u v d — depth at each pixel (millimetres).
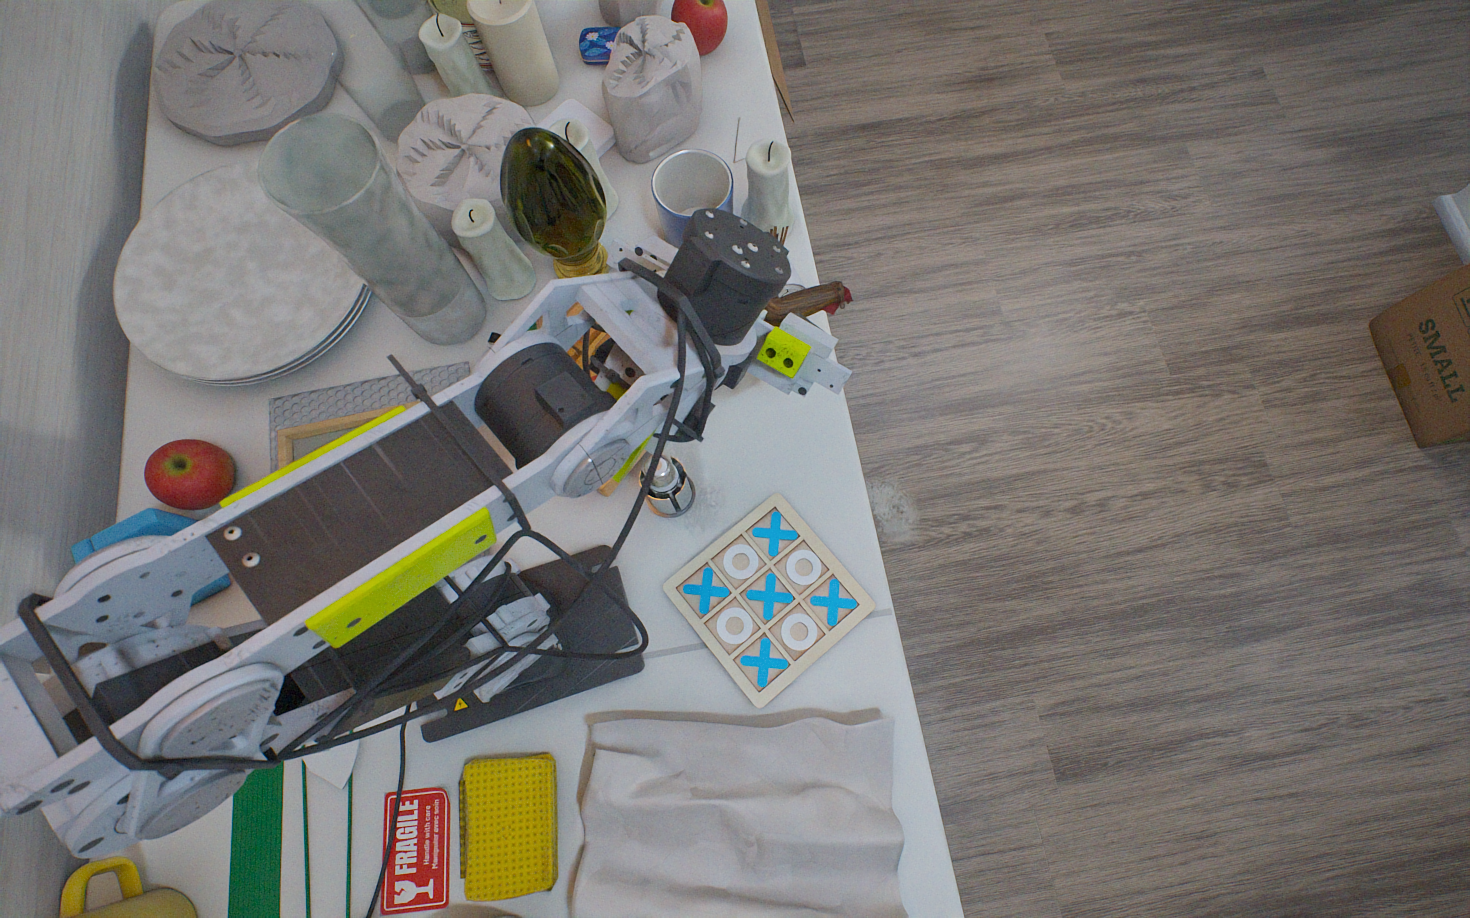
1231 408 1552
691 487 731
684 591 700
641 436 383
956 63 1816
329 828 645
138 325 749
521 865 619
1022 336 1599
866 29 1847
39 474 689
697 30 845
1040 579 1445
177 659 324
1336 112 1777
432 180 748
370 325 788
